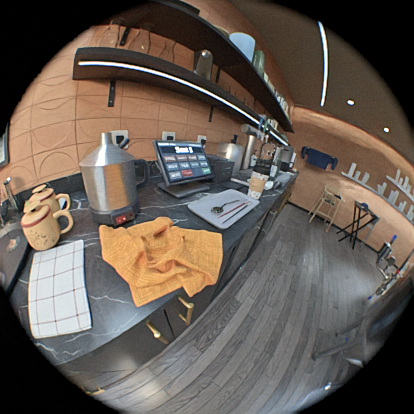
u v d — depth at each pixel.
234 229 0.391
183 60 0.454
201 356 0.593
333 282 1.180
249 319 0.858
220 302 0.971
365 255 1.680
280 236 1.900
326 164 2.225
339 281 1.185
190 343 0.663
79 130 0.331
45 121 0.195
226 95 0.533
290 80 1.332
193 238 0.328
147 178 0.393
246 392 0.359
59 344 0.057
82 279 0.165
